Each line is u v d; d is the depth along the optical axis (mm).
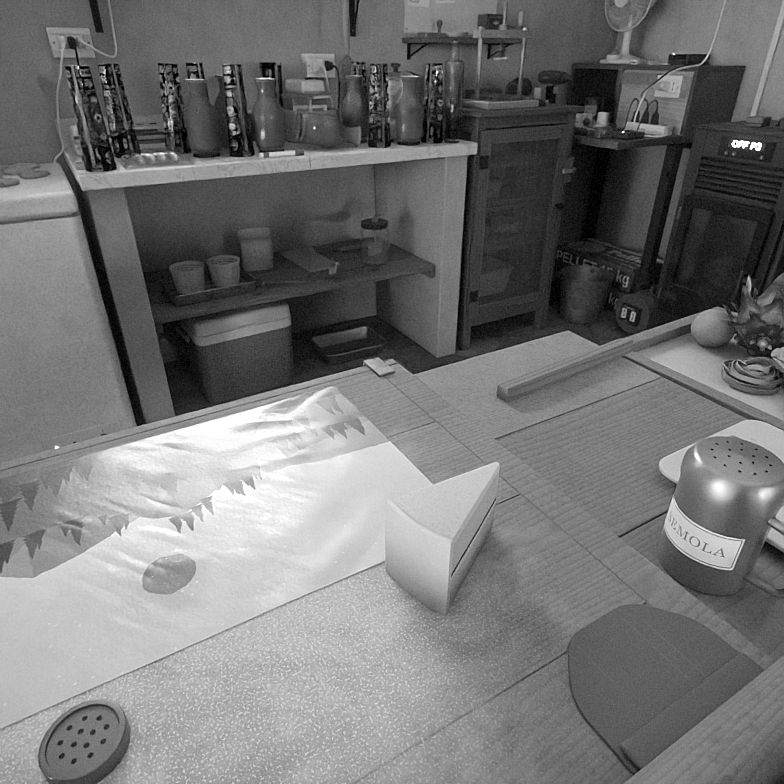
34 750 327
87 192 1593
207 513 493
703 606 413
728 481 403
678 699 346
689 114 2423
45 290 1576
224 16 2053
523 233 2455
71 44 1796
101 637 389
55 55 1824
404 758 324
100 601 414
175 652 380
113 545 461
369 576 436
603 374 756
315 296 2731
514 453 607
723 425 653
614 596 420
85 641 386
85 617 402
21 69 1837
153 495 513
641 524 517
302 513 494
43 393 1690
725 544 421
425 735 335
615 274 2929
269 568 441
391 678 365
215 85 2133
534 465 589
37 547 459
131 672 368
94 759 312
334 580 431
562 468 585
